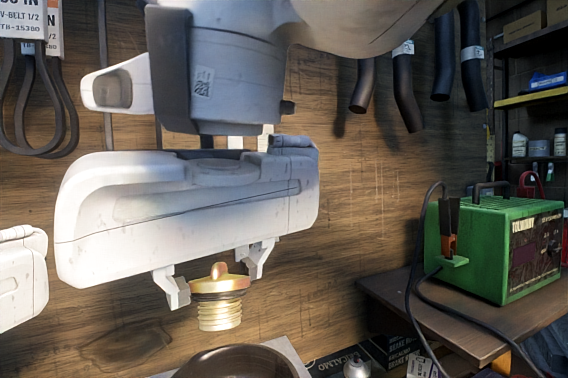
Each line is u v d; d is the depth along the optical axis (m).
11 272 0.194
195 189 0.165
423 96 0.764
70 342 0.446
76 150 0.436
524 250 0.525
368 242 0.710
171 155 0.165
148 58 0.123
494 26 2.279
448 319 0.499
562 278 0.631
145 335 0.497
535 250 0.545
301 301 0.635
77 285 0.134
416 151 0.764
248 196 0.194
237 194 0.187
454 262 0.554
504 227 0.497
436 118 0.792
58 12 0.365
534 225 0.537
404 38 0.145
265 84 0.146
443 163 0.816
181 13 0.114
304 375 0.497
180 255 0.168
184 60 0.122
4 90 0.312
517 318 0.485
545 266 0.570
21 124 0.356
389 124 0.716
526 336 0.446
